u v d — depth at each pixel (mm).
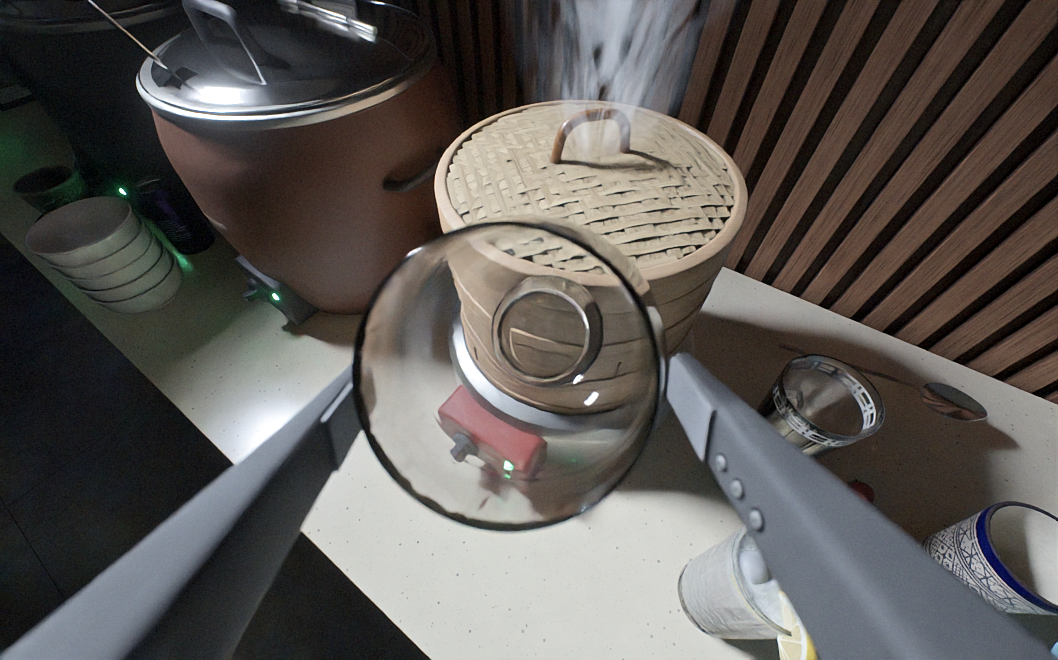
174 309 639
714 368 572
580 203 311
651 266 287
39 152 907
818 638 53
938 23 400
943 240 502
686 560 433
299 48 417
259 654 1082
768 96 504
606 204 309
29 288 1858
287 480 71
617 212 307
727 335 605
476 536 447
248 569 60
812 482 62
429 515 460
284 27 446
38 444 1424
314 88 388
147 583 50
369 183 437
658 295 296
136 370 1600
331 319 626
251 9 496
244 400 545
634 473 486
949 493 472
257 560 62
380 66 416
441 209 326
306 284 526
